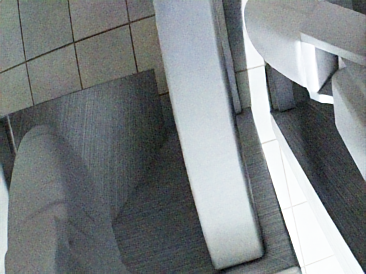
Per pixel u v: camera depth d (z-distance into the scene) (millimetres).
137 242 264
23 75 598
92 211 55
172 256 237
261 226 262
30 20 593
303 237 859
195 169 200
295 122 643
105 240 55
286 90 749
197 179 201
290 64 113
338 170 393
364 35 100
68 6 625
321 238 875
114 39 671
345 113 95
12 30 577
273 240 240
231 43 759
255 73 783
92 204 57
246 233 214
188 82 194
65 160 56
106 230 58
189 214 304
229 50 698
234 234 212
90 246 50
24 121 182
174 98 193
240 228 213
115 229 293
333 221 292
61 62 632
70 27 632
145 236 273
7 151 158
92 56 657
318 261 880
